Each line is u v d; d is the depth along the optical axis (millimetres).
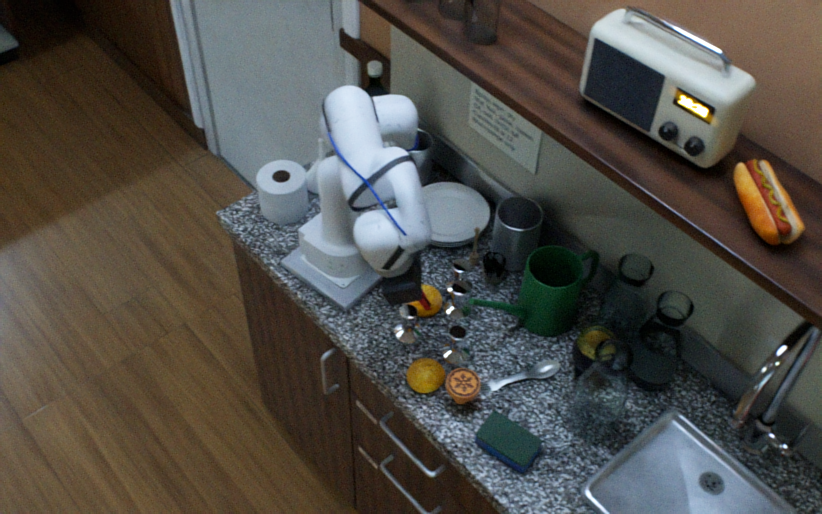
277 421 2726
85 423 2699
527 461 1622
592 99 1450
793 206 1278
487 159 2031
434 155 2178
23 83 3762
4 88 3737
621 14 1390
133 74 3753
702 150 1334
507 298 1911
